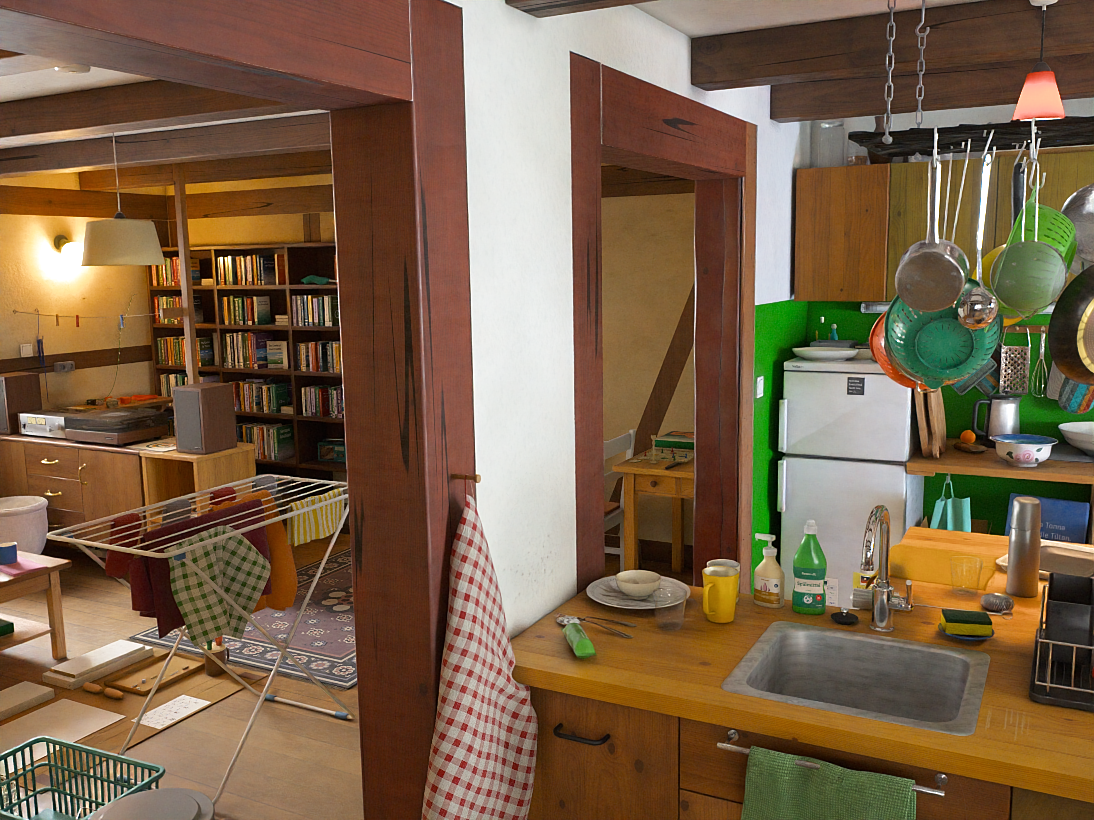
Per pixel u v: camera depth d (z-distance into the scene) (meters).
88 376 6.761
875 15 2.812
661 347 5.608
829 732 1.804
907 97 3.638
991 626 2.175
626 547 4.982
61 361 6.572
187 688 4.167
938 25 2.740
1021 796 1.692
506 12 2.096
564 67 2.341
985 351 2.280
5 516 5.445
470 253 2.023
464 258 2.004
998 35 2.675
